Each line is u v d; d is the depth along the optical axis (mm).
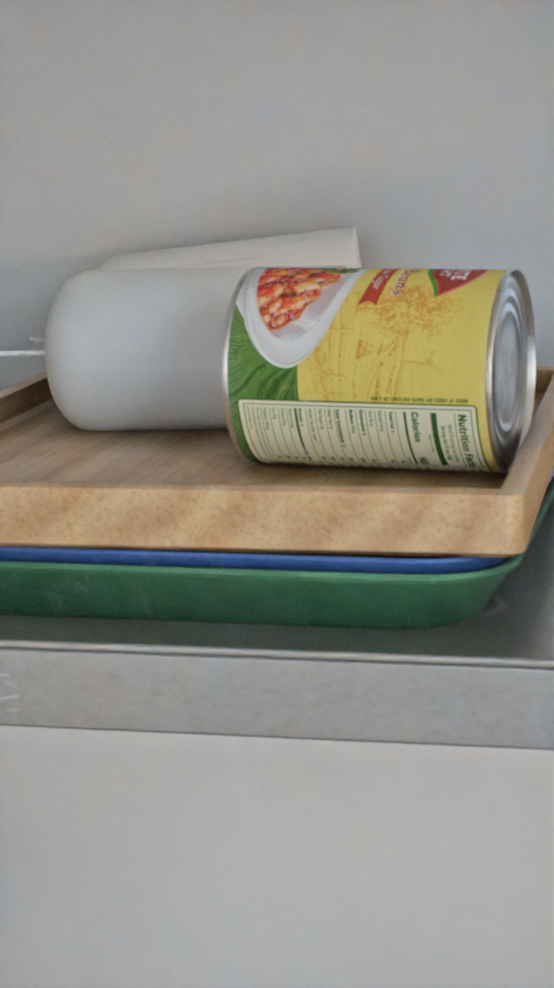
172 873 1088
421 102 989
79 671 687
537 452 744
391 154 996
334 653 668
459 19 978
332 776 1060
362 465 786
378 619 690
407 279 766
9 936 1114
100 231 1033
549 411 835
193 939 1093
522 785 1041
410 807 1055
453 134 989
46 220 1037
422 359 746
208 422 887
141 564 697
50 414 948
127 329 867
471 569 680
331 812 1064
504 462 774
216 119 1011
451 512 671
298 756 1062
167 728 685
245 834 1076
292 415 767
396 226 1002
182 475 787
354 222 1006
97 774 1087
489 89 981
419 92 988
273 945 1084
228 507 685
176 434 884
